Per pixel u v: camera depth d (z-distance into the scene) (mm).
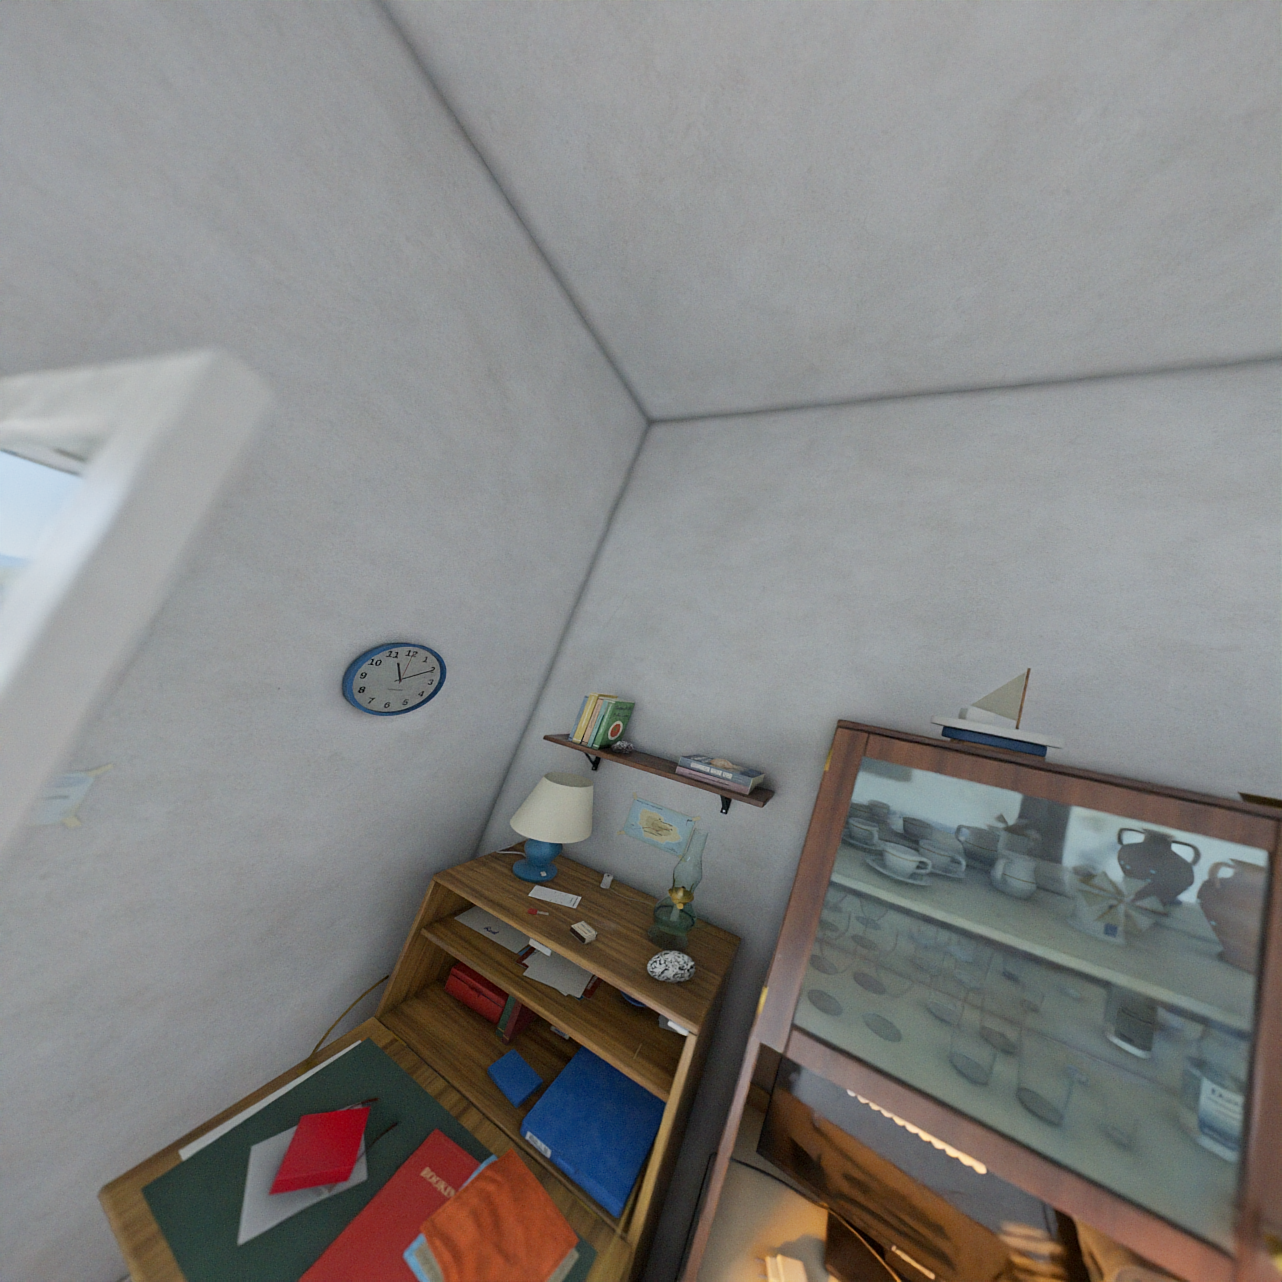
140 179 571
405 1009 1048
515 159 933
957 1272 683
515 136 892
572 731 1290
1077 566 1050
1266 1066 489
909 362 1236
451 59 794
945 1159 726
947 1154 727
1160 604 967
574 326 1293
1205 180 749
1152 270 895
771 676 1261
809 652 1239
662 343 1352
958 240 913
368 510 915
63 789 639
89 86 524
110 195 555
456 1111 846
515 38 750
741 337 1269
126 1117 801
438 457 1021
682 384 1516
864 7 642
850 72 709
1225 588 933
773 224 955
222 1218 635
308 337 761
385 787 1109
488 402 1102
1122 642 973
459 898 1158
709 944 1017
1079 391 1168
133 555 262
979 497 1186
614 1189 750
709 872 1165
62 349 551
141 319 599
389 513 954
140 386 290
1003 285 982
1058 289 967
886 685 1135
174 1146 706
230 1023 920
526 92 819
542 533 1385
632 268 1126
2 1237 697
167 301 615
